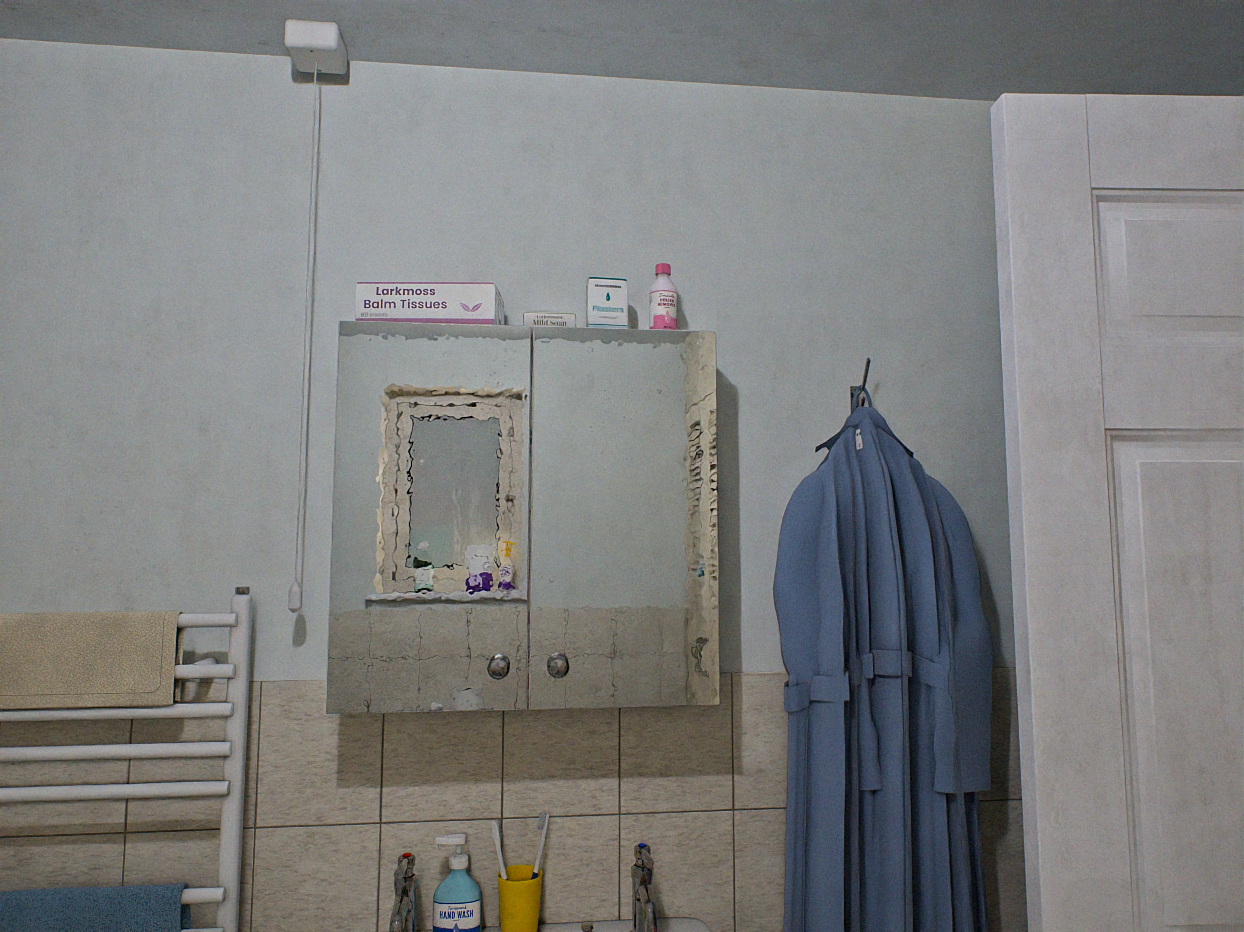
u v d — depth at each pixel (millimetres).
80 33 1491
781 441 1597
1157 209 1010
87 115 1509
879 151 1681
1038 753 931
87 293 1479
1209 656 949
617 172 1613
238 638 1368
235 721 1355
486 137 1590
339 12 1432
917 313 1655
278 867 1413
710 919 1485
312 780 1433
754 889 1499
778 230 1639
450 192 1572
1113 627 947
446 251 1560
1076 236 992
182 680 1433
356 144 1560
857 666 1429
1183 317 991
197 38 1506
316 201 1541
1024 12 1433
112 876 1383
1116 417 972
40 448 1444
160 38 1506
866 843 1427
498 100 1600
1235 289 994
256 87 1550
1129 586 962
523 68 1601
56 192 1490
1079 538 956
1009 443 989
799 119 1668
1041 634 944
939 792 1428
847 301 1641
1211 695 945
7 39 1507
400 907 1282
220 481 1473
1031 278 986
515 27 1474
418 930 1421
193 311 1496
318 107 1559
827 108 1677
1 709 1307
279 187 1536
